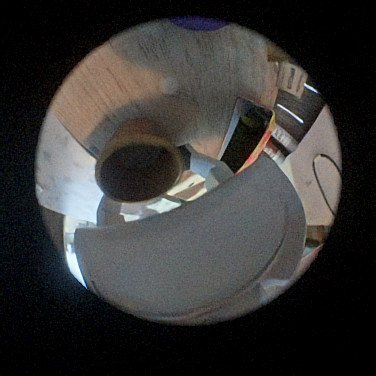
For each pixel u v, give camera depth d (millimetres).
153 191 54
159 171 63
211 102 52
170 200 376
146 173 64
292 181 158
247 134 76
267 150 243
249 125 68
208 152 115
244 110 75
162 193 53
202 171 56
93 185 71
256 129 62
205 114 61
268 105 91
